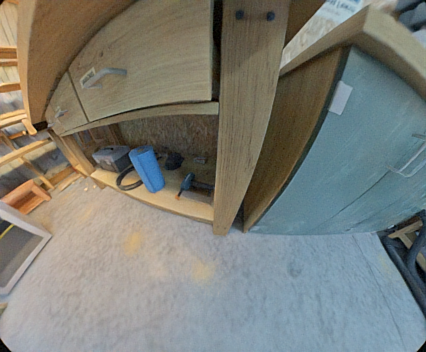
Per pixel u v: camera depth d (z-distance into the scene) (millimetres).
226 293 304
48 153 570
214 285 334
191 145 886
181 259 427
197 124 748
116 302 196
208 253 464
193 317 218
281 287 295
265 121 136
